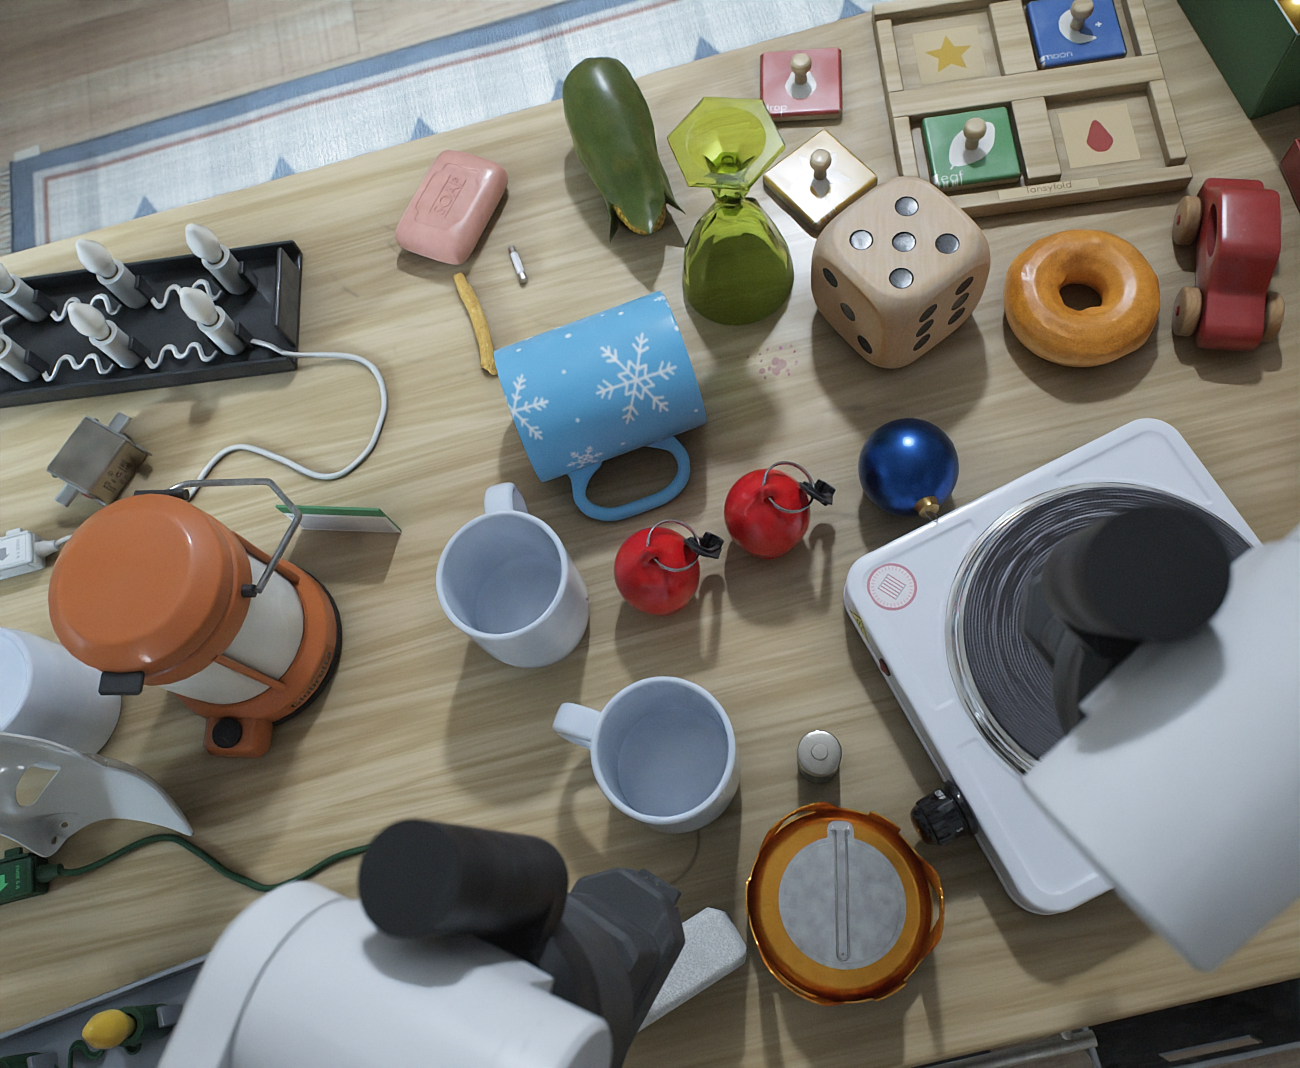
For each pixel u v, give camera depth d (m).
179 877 0.737
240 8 2.007
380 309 0.865
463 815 0.725
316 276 0.883
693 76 0.898
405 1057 0.313
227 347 0.847
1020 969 0.650
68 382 0.876
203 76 1.964
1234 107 0.820
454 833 0.336
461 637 0.766
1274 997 1.139
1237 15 0.791
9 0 2.096
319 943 0.339
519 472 0.802
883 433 0.715
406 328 0.856
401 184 0.902
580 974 0.400
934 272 0.709
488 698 0.749
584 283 0.847
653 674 0.739
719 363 0.809
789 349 0.805
